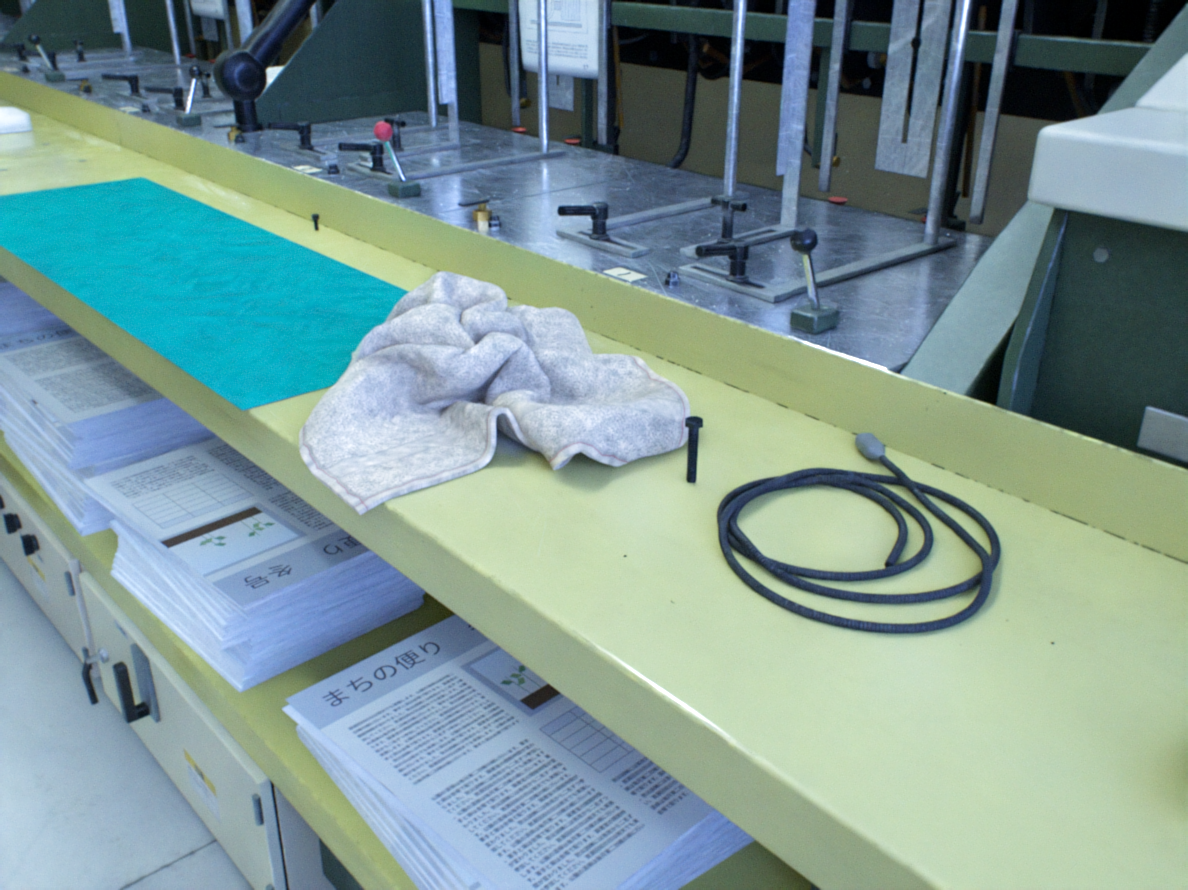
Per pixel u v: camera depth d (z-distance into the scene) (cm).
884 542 74.4
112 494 150.1
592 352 106.3
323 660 140.9
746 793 56.7
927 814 52.1
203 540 139.1
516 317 96.5
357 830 115.0
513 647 70.8
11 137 203.2
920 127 129.2
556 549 73.5
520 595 68.7
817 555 72.8
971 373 83.4
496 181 145.6
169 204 158.1
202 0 259.7
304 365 102.7
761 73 181.1
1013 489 80.1
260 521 143.3
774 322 95.9
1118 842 50.7
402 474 82.1
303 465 88.1
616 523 76.6
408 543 77.9
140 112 192.5
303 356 104.8
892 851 50.1
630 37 194.9
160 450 171.7
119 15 249.2
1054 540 74.7
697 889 108.2
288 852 136.7
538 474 83.2
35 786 165.3
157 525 142.6
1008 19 117.7
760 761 55.4
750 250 116.2
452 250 126.8
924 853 49.9
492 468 84.1
